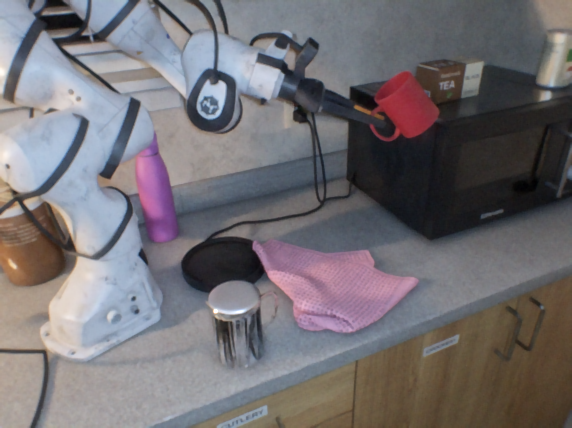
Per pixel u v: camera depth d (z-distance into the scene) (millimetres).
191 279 915
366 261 969
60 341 795
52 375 743
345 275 916
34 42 677
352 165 1256
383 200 1156
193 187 1169
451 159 930
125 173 1107
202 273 942
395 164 1072
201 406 685
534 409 1297
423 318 829
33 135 630
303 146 1283
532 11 1243
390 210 1137
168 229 1067
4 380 738
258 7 1060
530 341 1018
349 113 854
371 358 850
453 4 1276
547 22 1212
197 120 825
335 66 1211
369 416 941
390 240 1054
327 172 1325
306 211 1185
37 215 901
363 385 880
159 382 724
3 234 879
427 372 958
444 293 887
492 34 1377
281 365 746
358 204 1208
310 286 870
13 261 913
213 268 956
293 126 1234
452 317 861
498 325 993
